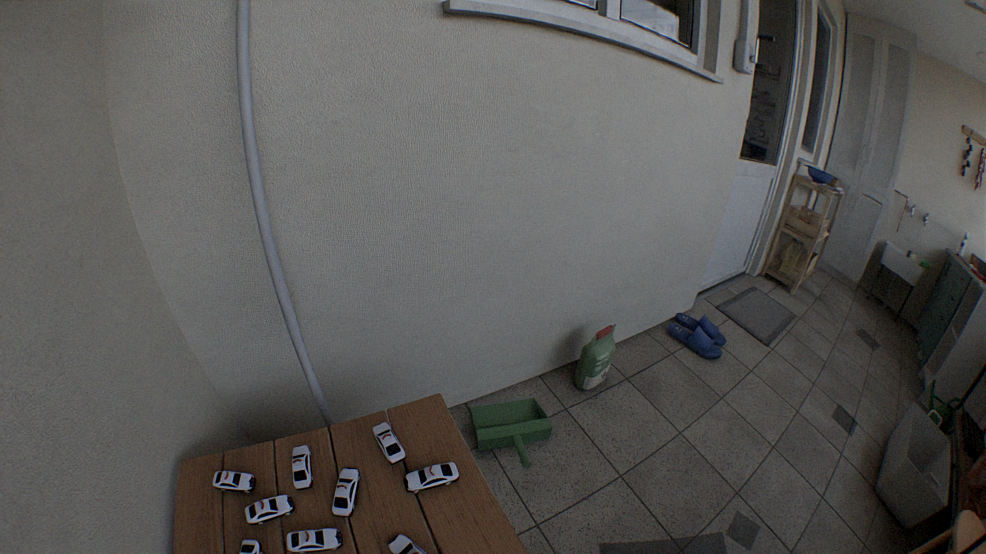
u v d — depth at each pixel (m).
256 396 0.741
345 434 0.482
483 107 0.634
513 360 1.119
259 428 0.794
